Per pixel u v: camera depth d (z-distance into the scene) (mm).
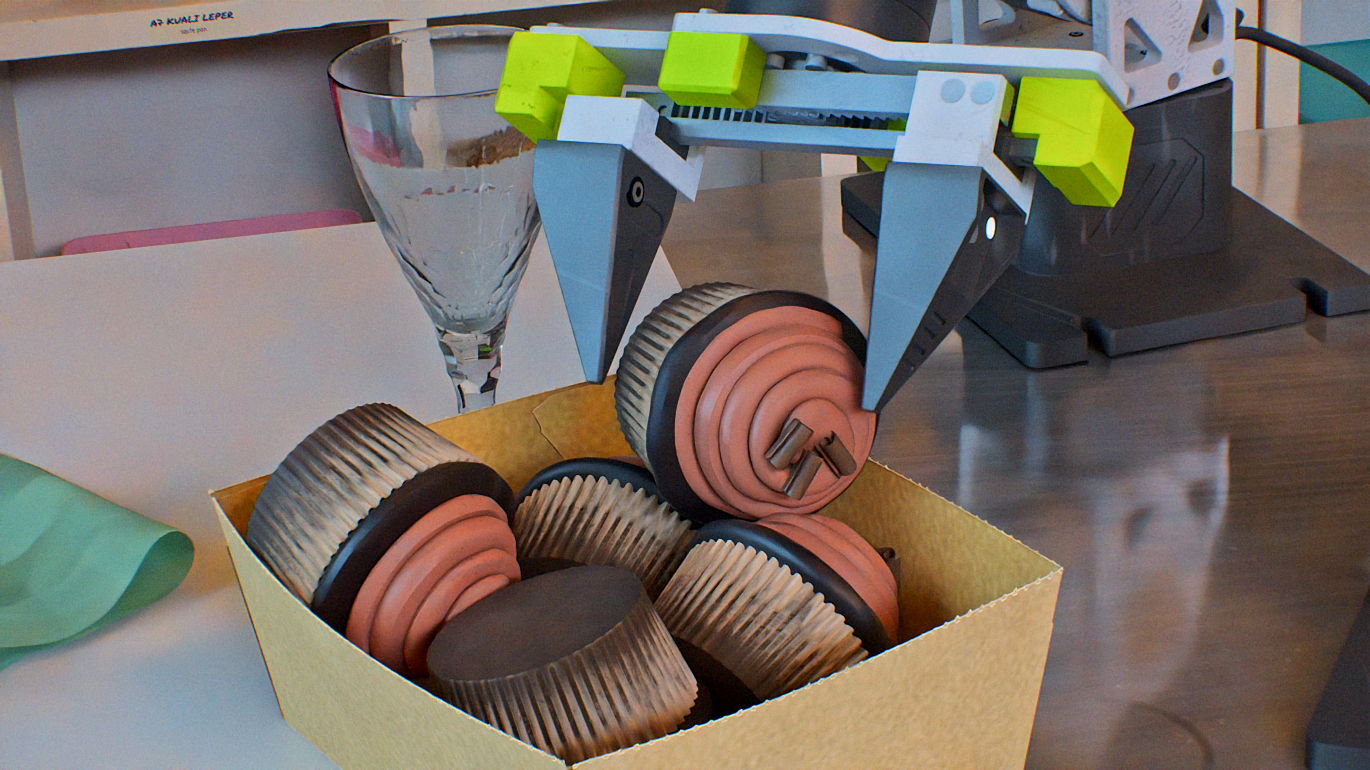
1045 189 1075
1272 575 893
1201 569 899
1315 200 1170
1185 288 1070
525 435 872
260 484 825
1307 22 3408
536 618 747
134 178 3247
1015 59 789
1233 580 892
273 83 3235
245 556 797
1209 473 957
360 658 740
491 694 725
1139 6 1054
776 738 711
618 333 822
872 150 813
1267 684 835
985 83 786
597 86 848
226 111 3238
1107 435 987
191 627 892
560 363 1056
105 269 1162
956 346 1060
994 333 1061
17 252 2980
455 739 718
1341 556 902
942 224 773
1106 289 1073
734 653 757
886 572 790
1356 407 996
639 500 816
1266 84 3077
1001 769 769
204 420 1028
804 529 781
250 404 1038
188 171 3254
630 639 731
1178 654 853
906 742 741
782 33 802
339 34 3228
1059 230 1080
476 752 712
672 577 789
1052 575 749
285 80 3236
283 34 3218
